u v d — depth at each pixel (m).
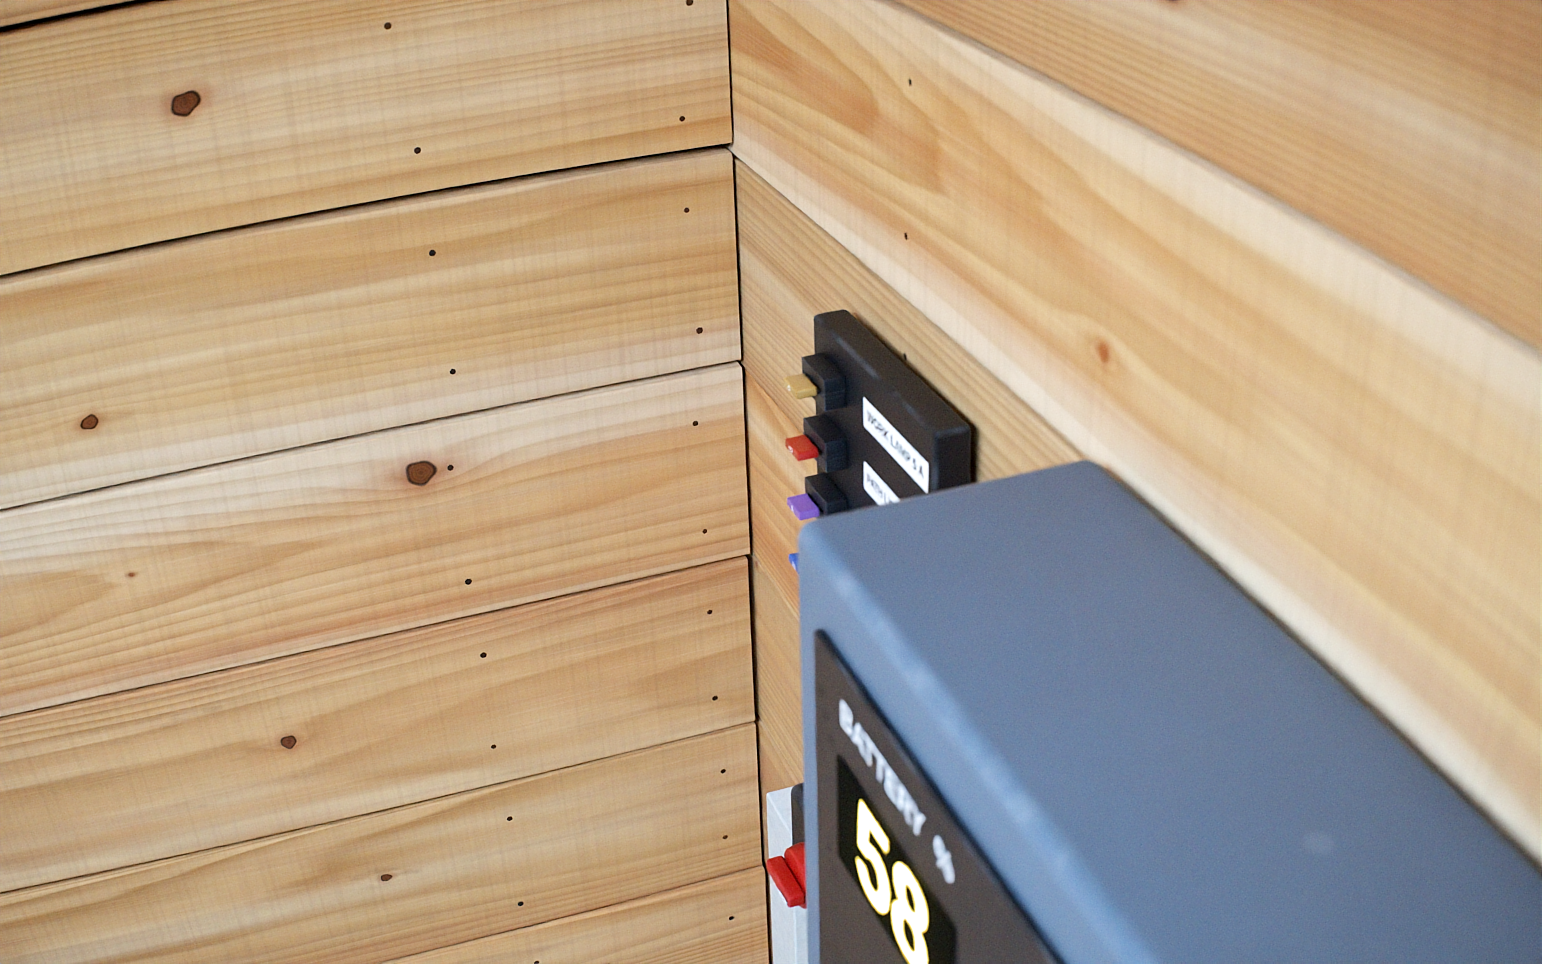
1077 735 0.496
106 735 1.052
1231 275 0.546
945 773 0.517
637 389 1.074
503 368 1.034
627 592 1.146
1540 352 0.416
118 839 1.092
